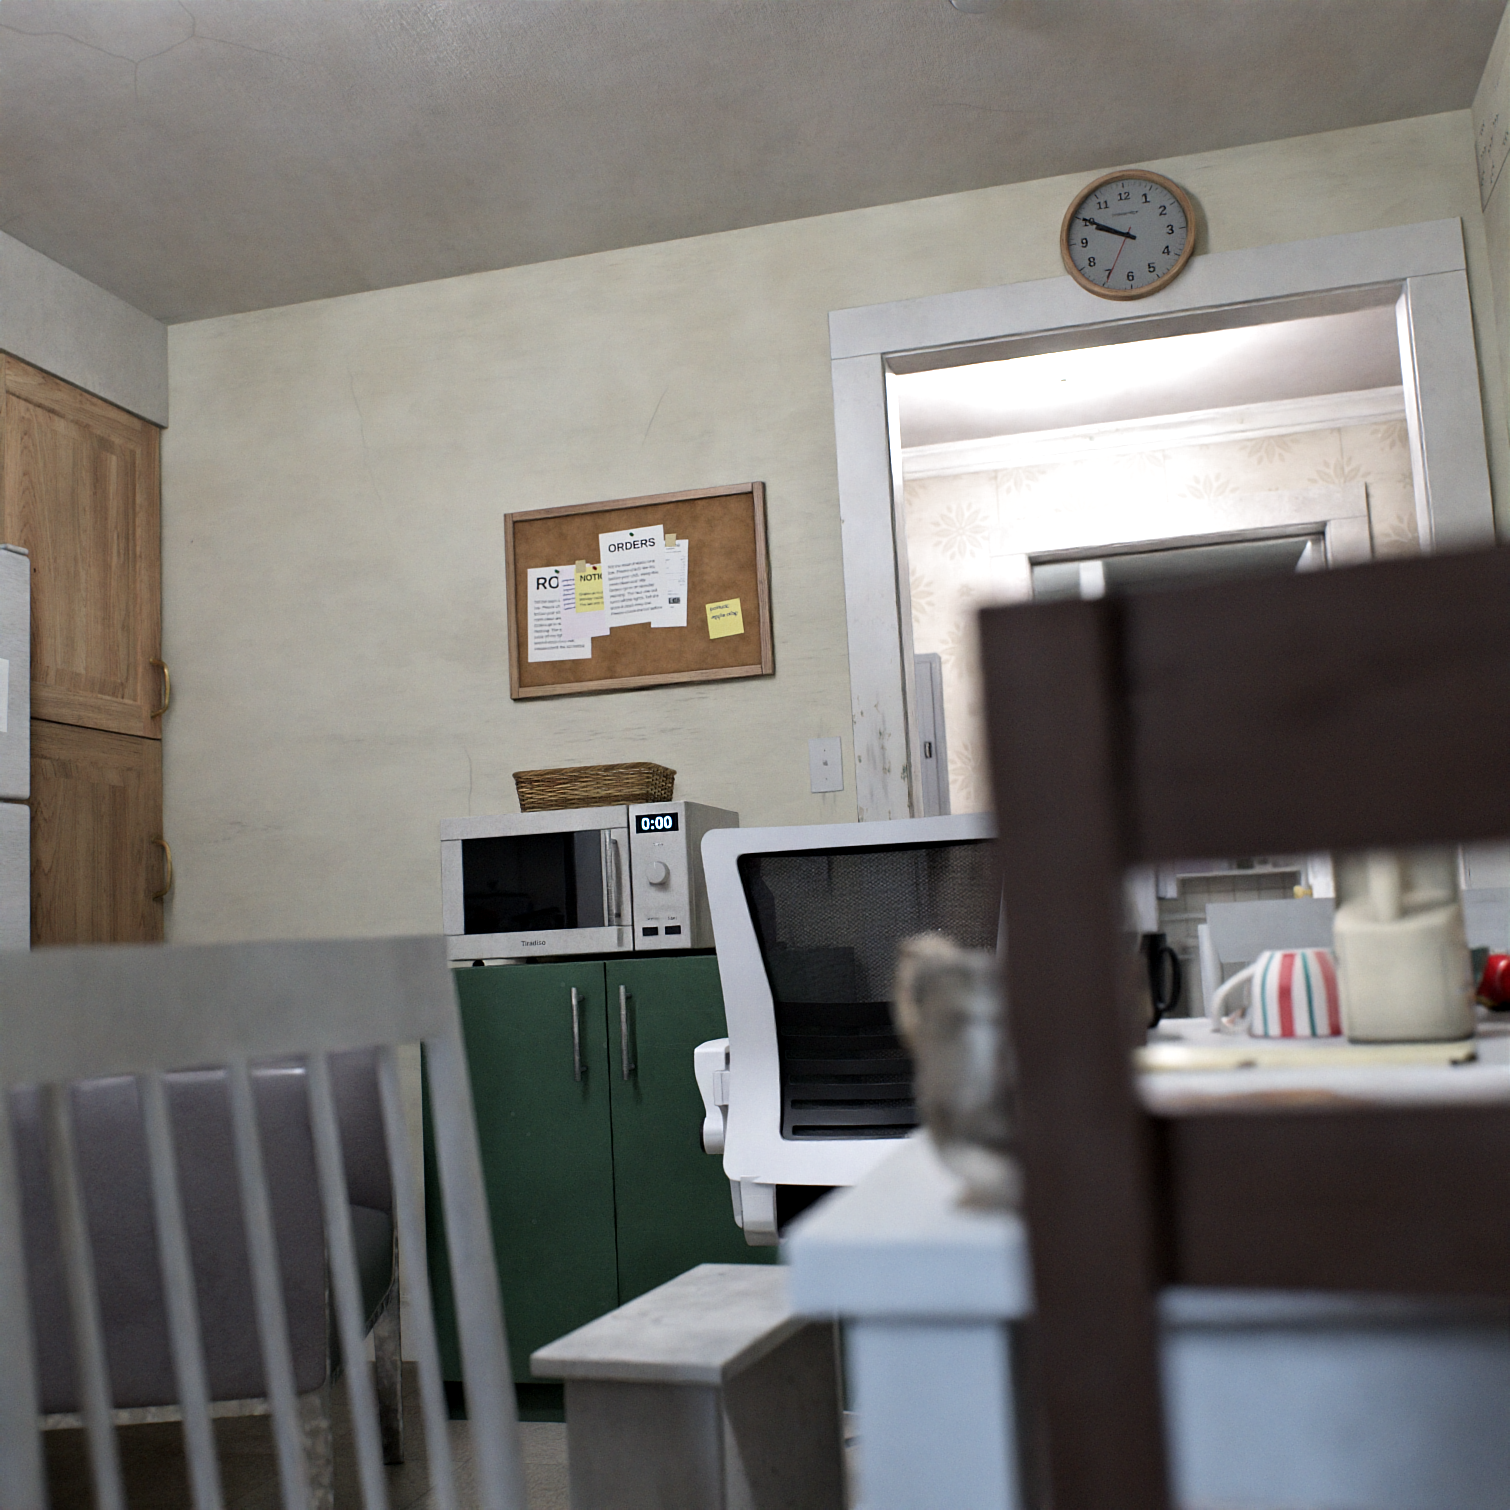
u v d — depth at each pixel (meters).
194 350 3.853
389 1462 2.737
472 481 3.628
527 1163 2.953
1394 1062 1.052
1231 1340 0.597
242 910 3.671
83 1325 0.885
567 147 3.122
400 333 3.713
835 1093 2.290
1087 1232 0.403
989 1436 0.597
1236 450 4.989
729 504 3.449
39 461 3.408
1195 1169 0.405
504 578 3.584
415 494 3.662
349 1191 2.730
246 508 3.773
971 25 2.773
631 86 2.913
